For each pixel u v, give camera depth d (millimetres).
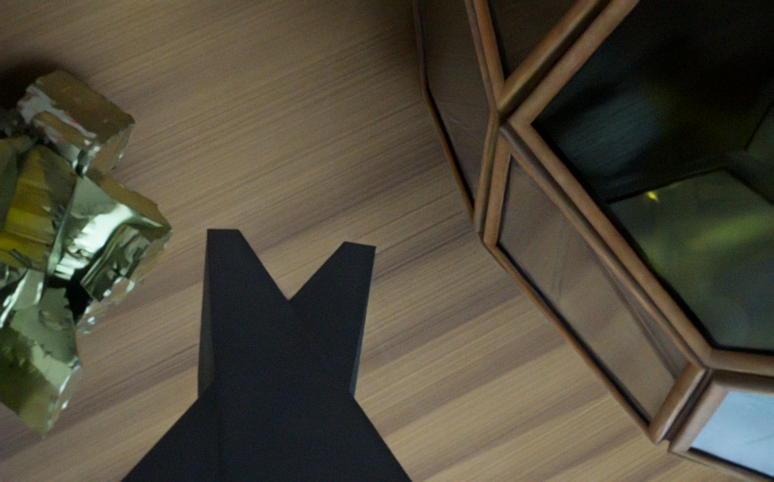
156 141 290
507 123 229
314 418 70
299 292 78
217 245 80
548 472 351
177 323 301
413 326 325
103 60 281
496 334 335
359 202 313
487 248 268
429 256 323
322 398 71
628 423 358
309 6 298
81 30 278
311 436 69
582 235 225
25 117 265
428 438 334
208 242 80
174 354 302
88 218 264
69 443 296
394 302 322
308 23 298
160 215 275
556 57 219
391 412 328
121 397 299
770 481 251
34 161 257
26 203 251
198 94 291
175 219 295
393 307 322
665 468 367
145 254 267
